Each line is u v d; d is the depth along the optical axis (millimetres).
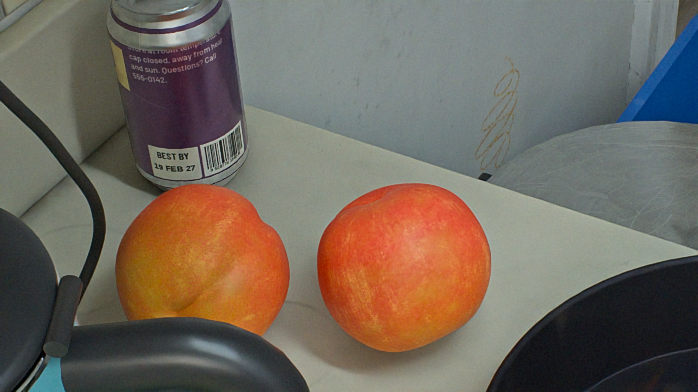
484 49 1374
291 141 834
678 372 671
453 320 661
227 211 665
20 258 439
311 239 767
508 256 748
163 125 761
